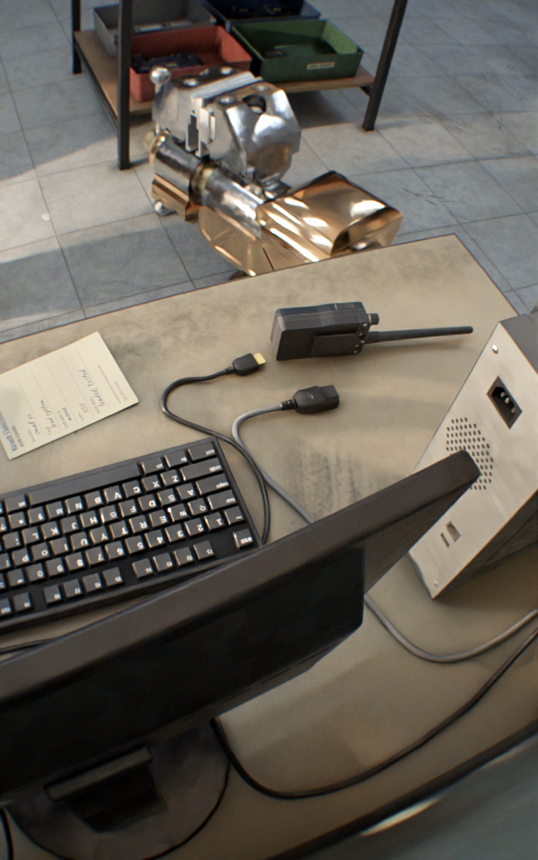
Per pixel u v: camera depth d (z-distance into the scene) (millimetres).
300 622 326
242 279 851
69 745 288
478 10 3339
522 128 2599
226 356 782
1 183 2009
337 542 297
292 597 313
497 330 453
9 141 2133
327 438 741
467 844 284
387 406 774
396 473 729
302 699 590
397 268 897
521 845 231
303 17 2270
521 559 692
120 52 1727
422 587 663
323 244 1386
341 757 564
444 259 921
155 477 667
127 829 496
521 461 469
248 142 1440
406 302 865
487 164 2389
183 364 769
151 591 619
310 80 2179
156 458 679
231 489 674
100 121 2237
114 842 488
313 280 864
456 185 2278
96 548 617
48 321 1734
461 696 606
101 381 740
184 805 515
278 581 288
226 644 306
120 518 644
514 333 444
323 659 613
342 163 2250
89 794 360
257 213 1473
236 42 2071
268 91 1472
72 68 2400
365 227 1424
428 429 764
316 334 757
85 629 262
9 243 1869
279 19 2240
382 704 595
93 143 2161
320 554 294
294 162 2217
